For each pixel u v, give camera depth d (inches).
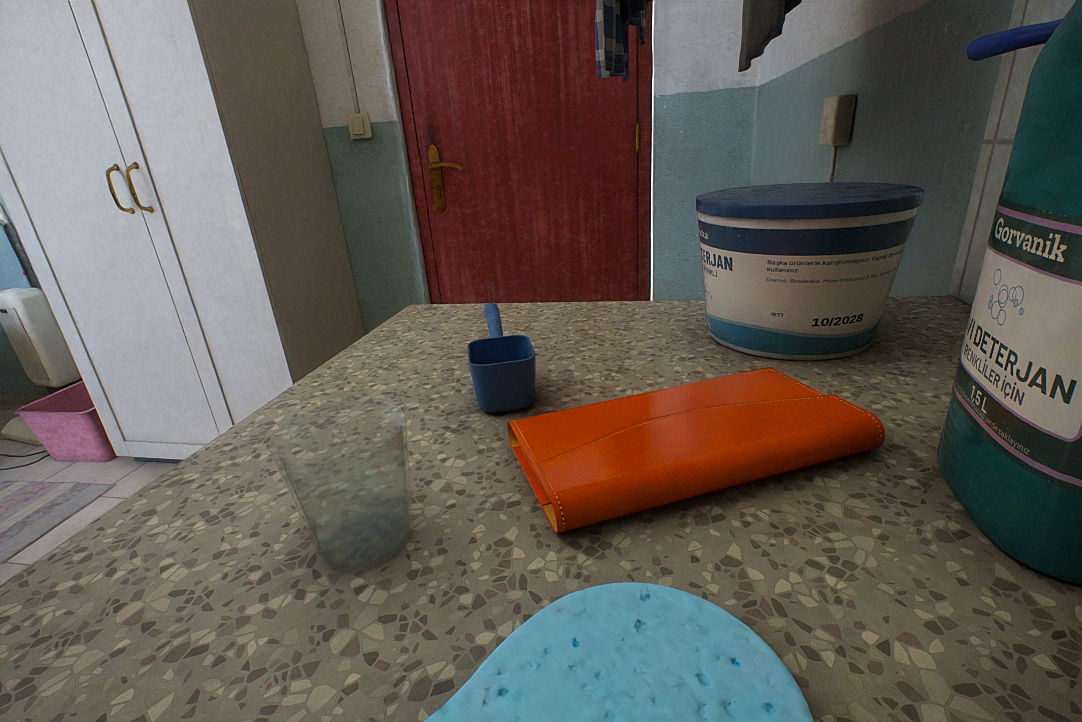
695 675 6.73
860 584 8.61
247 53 61.99
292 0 69.58
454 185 76.78
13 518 73.14
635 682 6.69
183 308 69.19
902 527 9.73
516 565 9.57
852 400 14.30
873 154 30.35
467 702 6.62
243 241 63.54
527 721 6.34
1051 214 7.75
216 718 7.31
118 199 65.13
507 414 15.04
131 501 12.39
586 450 11.34
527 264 79.17
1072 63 7.46
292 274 70.05
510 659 7.13
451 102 72.47
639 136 69.43
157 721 7.34
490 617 8.55
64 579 10.11
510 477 12.15
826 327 16.22
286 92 68.61
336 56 72.13
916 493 10.58
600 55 22.59
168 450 80.06
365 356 20.36
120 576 10.08
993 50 14.54
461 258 80.89
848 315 16.07
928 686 6.99
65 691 7.88
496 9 67.08
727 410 12.51
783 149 51.62
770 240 15.51
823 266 15.30
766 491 10.99
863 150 31.81
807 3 44.03
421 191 78.10
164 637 8.67
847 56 34.62
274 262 66.71
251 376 71.71
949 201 22.51
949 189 22.52
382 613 8.79
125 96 59.73
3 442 95.97
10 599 9.73
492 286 81.64
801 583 8.72
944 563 8.88
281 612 8.97
